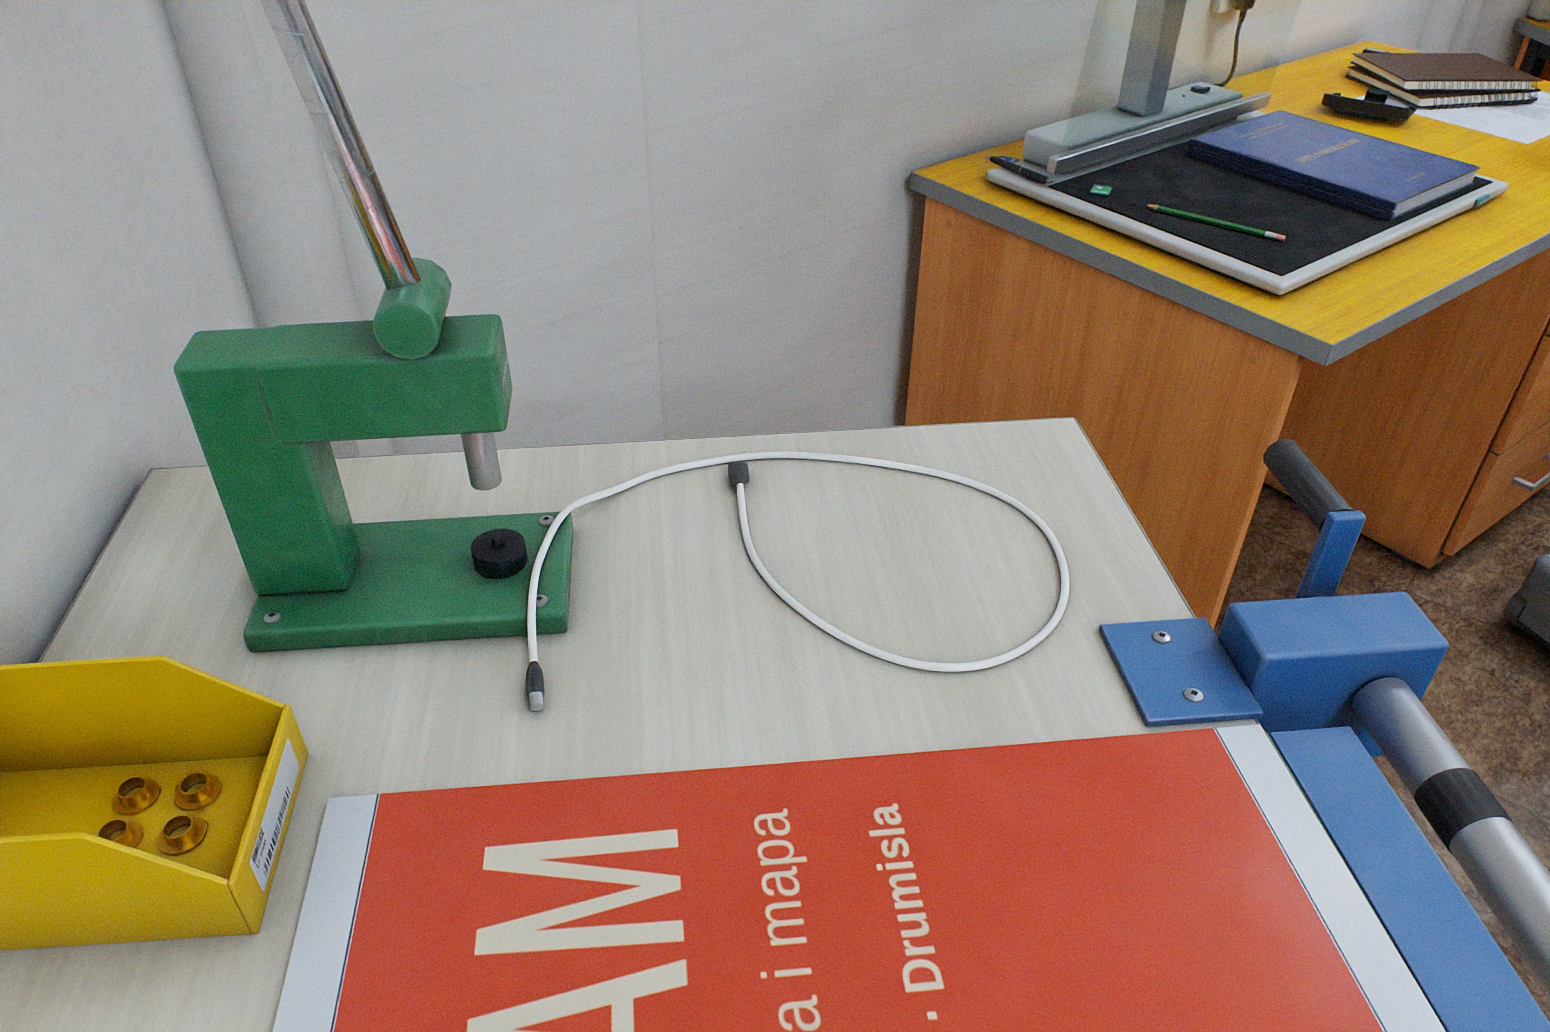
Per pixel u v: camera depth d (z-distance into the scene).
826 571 0.681
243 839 0.483
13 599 0.623
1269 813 0.531
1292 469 0.657
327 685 0.609
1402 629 0.591
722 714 0.589
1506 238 1.405
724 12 1.316
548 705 0.596
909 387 1.802
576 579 0.678
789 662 0.620
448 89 1.107
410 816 0.535
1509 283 1.727
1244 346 1.280
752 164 1.453
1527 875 0.492
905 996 0.460
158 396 0.821
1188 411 1.378
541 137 1.193
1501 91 1.830
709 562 0.689
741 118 1.407
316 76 0.482
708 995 0.461
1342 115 1.794
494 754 0.569
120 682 0.527
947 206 1.581
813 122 1.478
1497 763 1.670
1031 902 0.494
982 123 1.668
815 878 0.505
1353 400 2.011
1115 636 0.626
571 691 0.604
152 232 0.825
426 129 1.114
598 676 0.613
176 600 0.667
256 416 0.570
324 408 0.568
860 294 1.697
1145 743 0.566
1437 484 1.942
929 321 1.703
